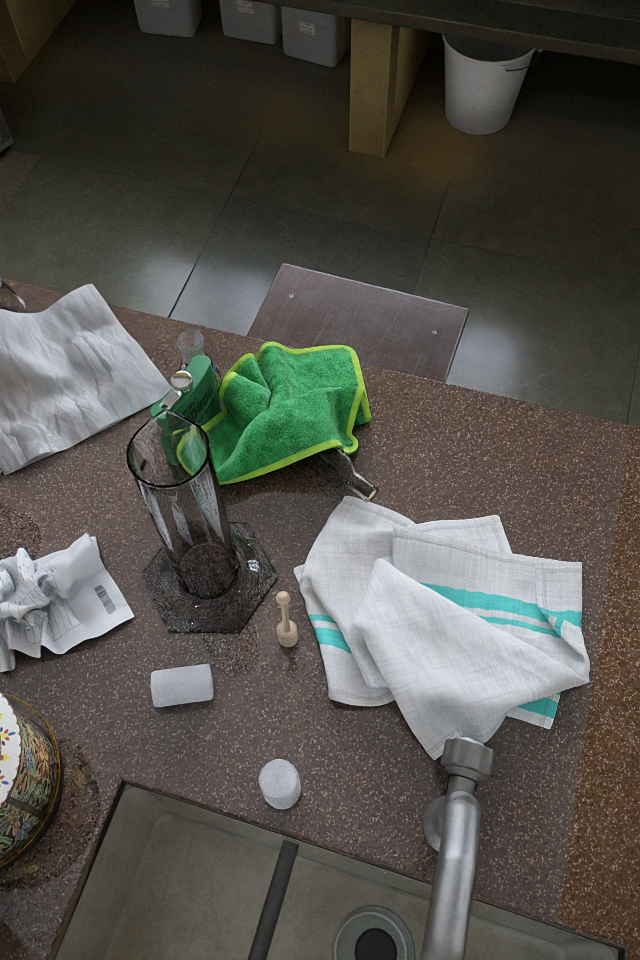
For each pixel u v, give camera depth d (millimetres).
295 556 887
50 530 907
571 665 817
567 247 2319
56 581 840
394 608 819
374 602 821
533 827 754
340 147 2533
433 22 2096
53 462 949
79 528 907
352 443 939
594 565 877
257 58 2747
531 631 833
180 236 2363
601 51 2036
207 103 2641
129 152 2535
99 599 865
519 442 952
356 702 800
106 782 778
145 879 931
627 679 818
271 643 840
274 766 731
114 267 2309
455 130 2560
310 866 932
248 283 2273
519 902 725
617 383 2092
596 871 736
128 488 931
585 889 729
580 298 2229
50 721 806
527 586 864
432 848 746
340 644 825
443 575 859
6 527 909
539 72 2688
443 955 565
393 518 905
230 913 918
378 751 787
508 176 2460
